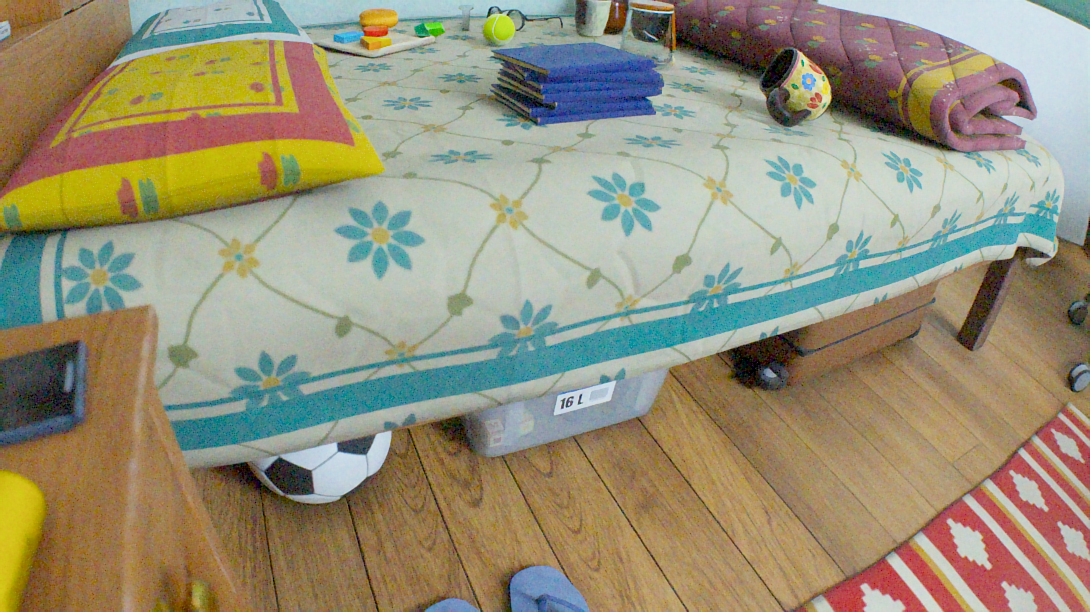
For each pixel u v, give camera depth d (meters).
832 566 0.754
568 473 0.926
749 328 0.726
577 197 0.582
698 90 0.971
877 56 0.833
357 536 0.822
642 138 0.736
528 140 0.718
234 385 0.507
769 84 0.880
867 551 0.768
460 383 0.610
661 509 0.864
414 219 0.536
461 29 1.378
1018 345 1.180
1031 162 0.836
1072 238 1.429
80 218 0.461
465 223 0.543
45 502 0.246
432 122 0.769
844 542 0.787
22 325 0.429
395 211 0.538
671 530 0.831
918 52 0.836
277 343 0.499
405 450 0.962
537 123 0.772
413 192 0.558
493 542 0.819
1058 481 0.806
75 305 0.442
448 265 0.529
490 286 0.544
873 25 0.957
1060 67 1.363
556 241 0.560
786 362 1.039
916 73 0.773
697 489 0.893
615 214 0.582
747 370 1.133
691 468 0.930
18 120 0.605
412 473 0.922
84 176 0.454
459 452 0.961
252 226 0.507
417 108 0.822
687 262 0.613
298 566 0.773
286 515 0.844
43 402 0.290
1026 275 1.479
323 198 0.545
